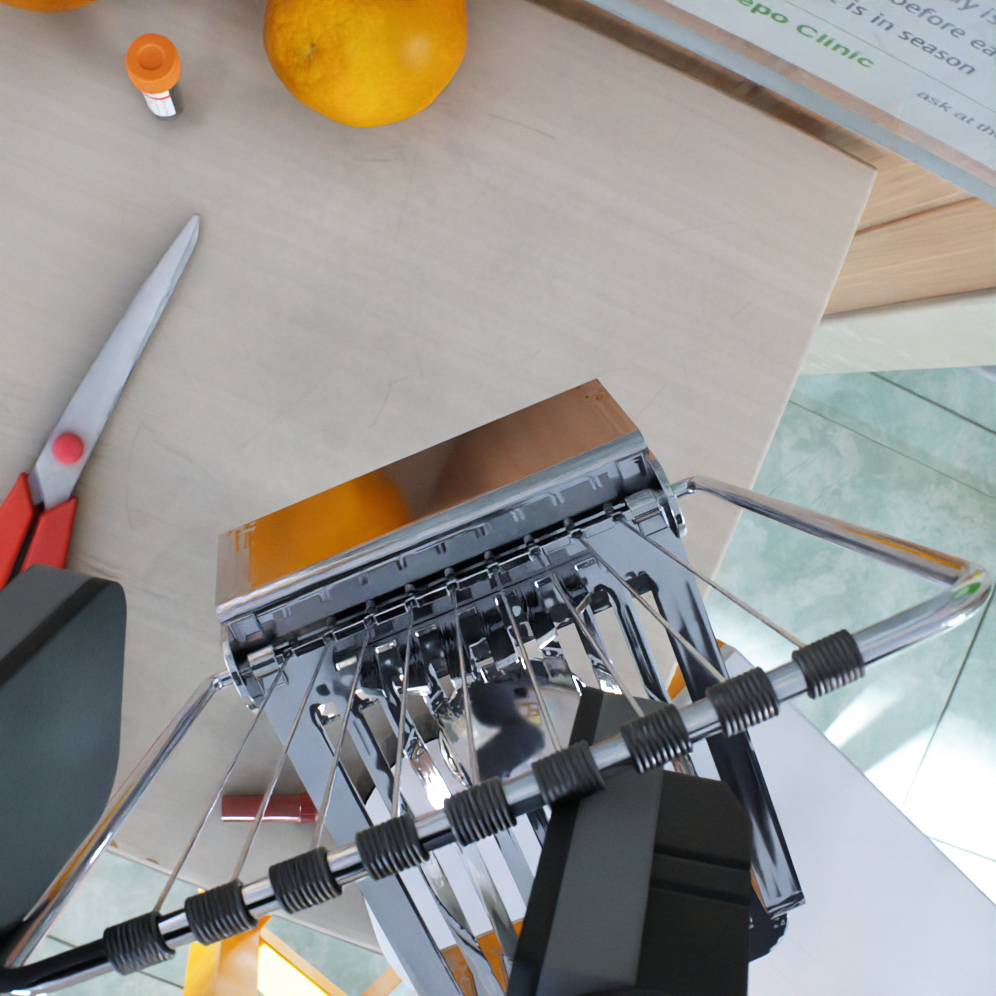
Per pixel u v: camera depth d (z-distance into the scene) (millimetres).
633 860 87
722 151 551
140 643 530
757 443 560
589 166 544
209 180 524
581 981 76
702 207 551
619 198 547
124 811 137
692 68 565
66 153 516
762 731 701
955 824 1446
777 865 232
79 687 108
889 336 859
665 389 553
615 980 75
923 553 105
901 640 91
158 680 532
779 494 1396
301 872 91
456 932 227
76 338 520
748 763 224
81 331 520
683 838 97
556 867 85
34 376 519
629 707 105
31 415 519
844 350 959
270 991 1141
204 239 525
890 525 1415
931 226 632
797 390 1393
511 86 538
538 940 78
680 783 104
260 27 523
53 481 514
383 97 478
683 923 88
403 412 539
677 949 85
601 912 81
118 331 515
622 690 107
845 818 710
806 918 710
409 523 205
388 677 209
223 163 524
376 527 208
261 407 532
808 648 92
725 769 224
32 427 520
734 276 555
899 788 1433
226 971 1000
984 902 725
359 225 533
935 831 1443
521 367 545
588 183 544
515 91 538
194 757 535
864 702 1422
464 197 538
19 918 103
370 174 532
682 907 89
